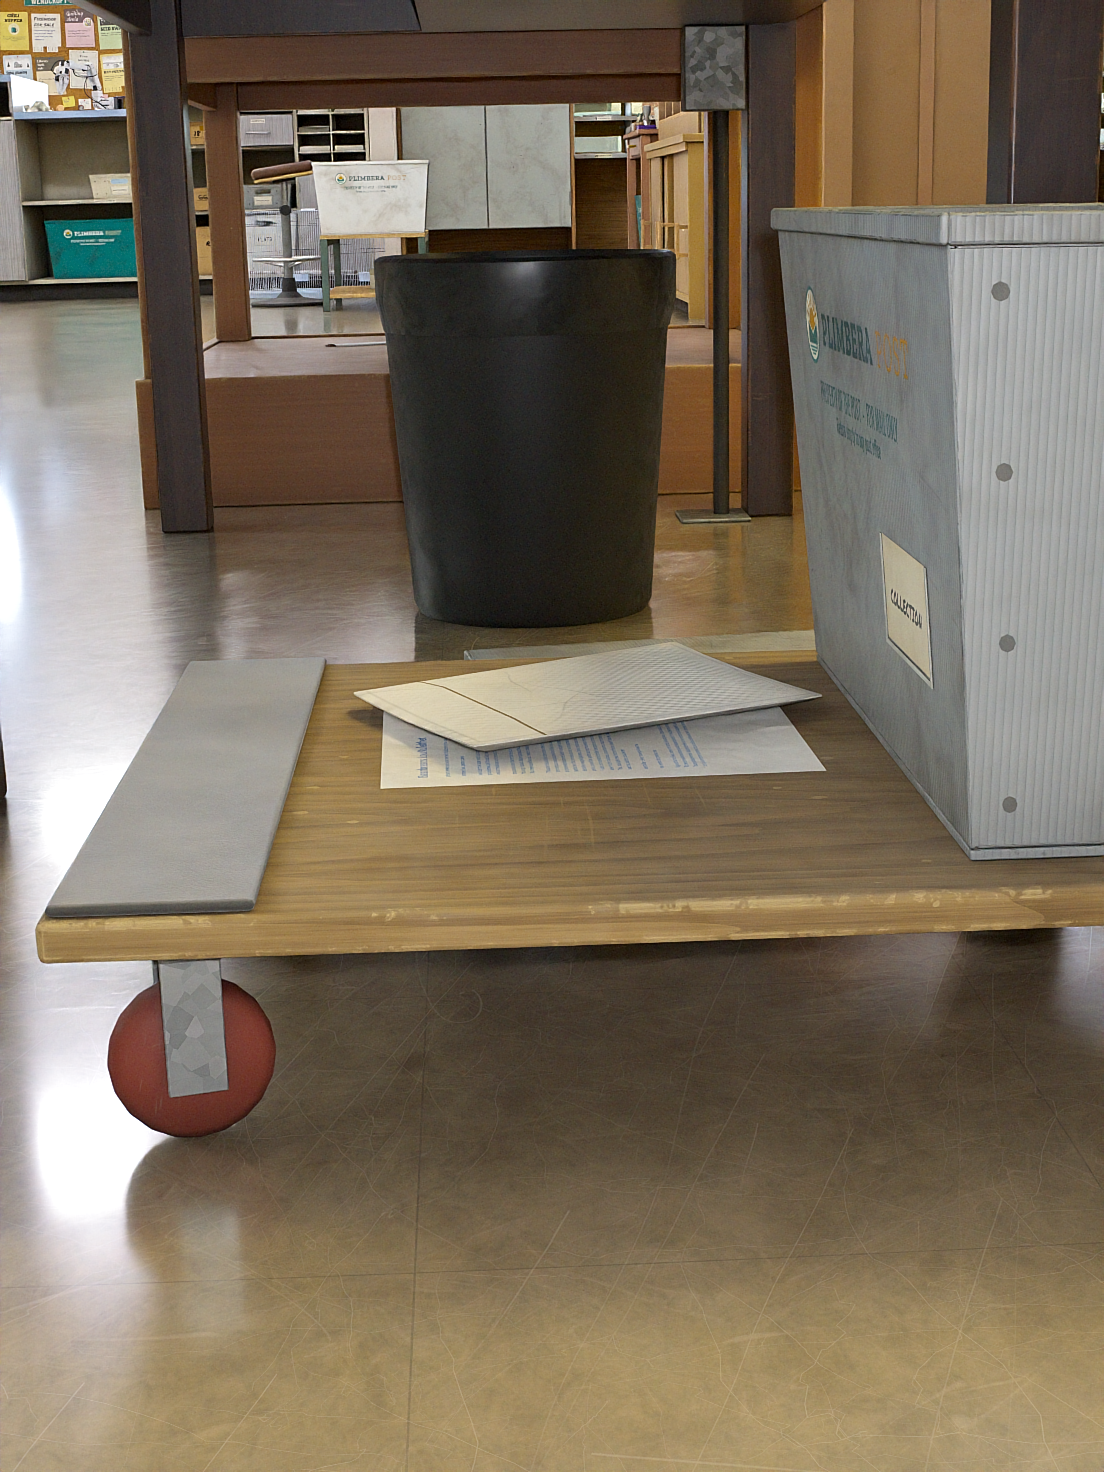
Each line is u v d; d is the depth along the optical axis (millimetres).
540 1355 779
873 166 7048
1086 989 1124
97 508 3016
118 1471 711
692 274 7298
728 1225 875
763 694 1189
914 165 7053
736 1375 763
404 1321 805
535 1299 819
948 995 1120
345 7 2634
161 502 2759
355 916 883
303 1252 860
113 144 10522
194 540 2704
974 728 908
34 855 1398
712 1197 900
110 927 879
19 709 1809
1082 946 1188
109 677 1925
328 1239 871
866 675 1151
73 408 4553
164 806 1024
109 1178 929
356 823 1009
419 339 2046
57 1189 920
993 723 907
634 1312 808
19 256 10111
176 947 882
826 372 1166
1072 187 1400
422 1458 716
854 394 1086
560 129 10549
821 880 911
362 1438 728
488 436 2039
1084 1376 756
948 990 1127
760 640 1927
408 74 2868
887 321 975
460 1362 776
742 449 2823
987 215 829
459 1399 751
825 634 1285
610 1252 855
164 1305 820
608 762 1107
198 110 10497
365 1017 1108
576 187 11017
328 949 886
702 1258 848
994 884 900
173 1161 945
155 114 2627
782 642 1917
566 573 2085
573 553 2080
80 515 2951
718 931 891
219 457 2979
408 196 8286
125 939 880
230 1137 968
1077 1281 822
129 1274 845
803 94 2893
